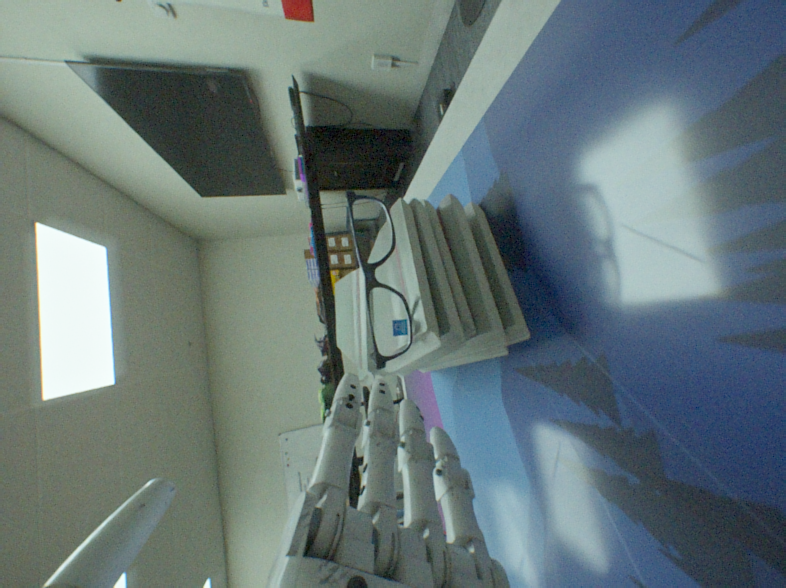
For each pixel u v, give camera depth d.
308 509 0.080
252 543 3.730
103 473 2.061
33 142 1.888
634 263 0.109
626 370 0.118
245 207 3.294
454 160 0.236
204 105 1.772
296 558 0.070
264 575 3.717
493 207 0.192
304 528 0.076
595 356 0.131
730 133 0.080
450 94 1.616
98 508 1.987
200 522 3.196
